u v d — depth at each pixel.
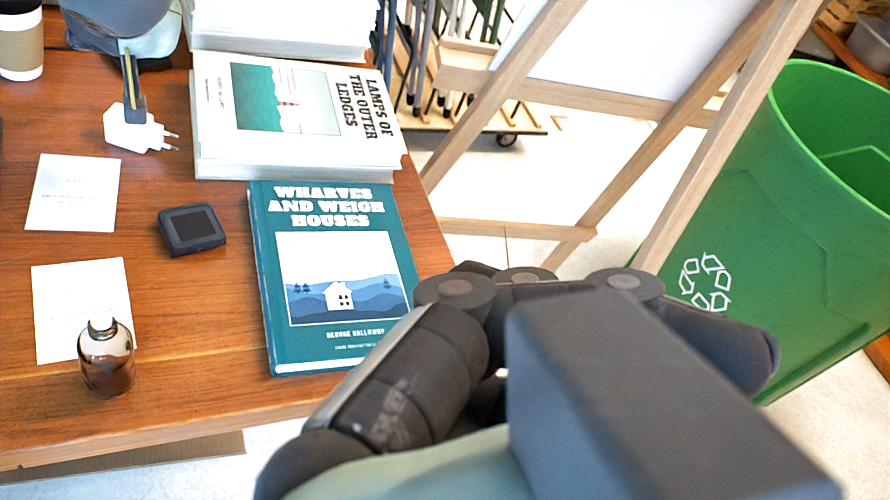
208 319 0.604
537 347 0.059
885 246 1.157
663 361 0.054
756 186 1.316
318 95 0.780
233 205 0.702
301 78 0.790
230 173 0.722
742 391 0.107
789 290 1.321
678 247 1.540
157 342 0.573
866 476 1.781
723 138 0.800
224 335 0.599
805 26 0.721
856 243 1.180
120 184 0.670
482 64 0.996
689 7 0.929
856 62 3.402
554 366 0.055
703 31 0.978
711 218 1.436
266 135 0.705
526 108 2.169
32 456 0.495
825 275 1.250
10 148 0.655
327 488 0.073
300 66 0.805
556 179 2.200
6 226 0.598
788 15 0.705
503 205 2.020
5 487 1.105
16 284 0.565
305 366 0.595
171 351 0.572
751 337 0.108
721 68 1.027
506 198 2.047
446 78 0.996
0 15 0.642
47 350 0.537
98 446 0.518
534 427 0.061
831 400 1.934
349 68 0.837
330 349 0.598
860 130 1.604
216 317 0.608
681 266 1.523
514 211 2.019
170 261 0.631
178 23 0.547
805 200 1.211
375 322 0.634
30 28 0.671
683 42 0.995
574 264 1.951
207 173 0.712
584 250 2.008
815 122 1.626
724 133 0.795
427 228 0.777
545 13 0.881
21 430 0.492
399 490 0.071
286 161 0.727
